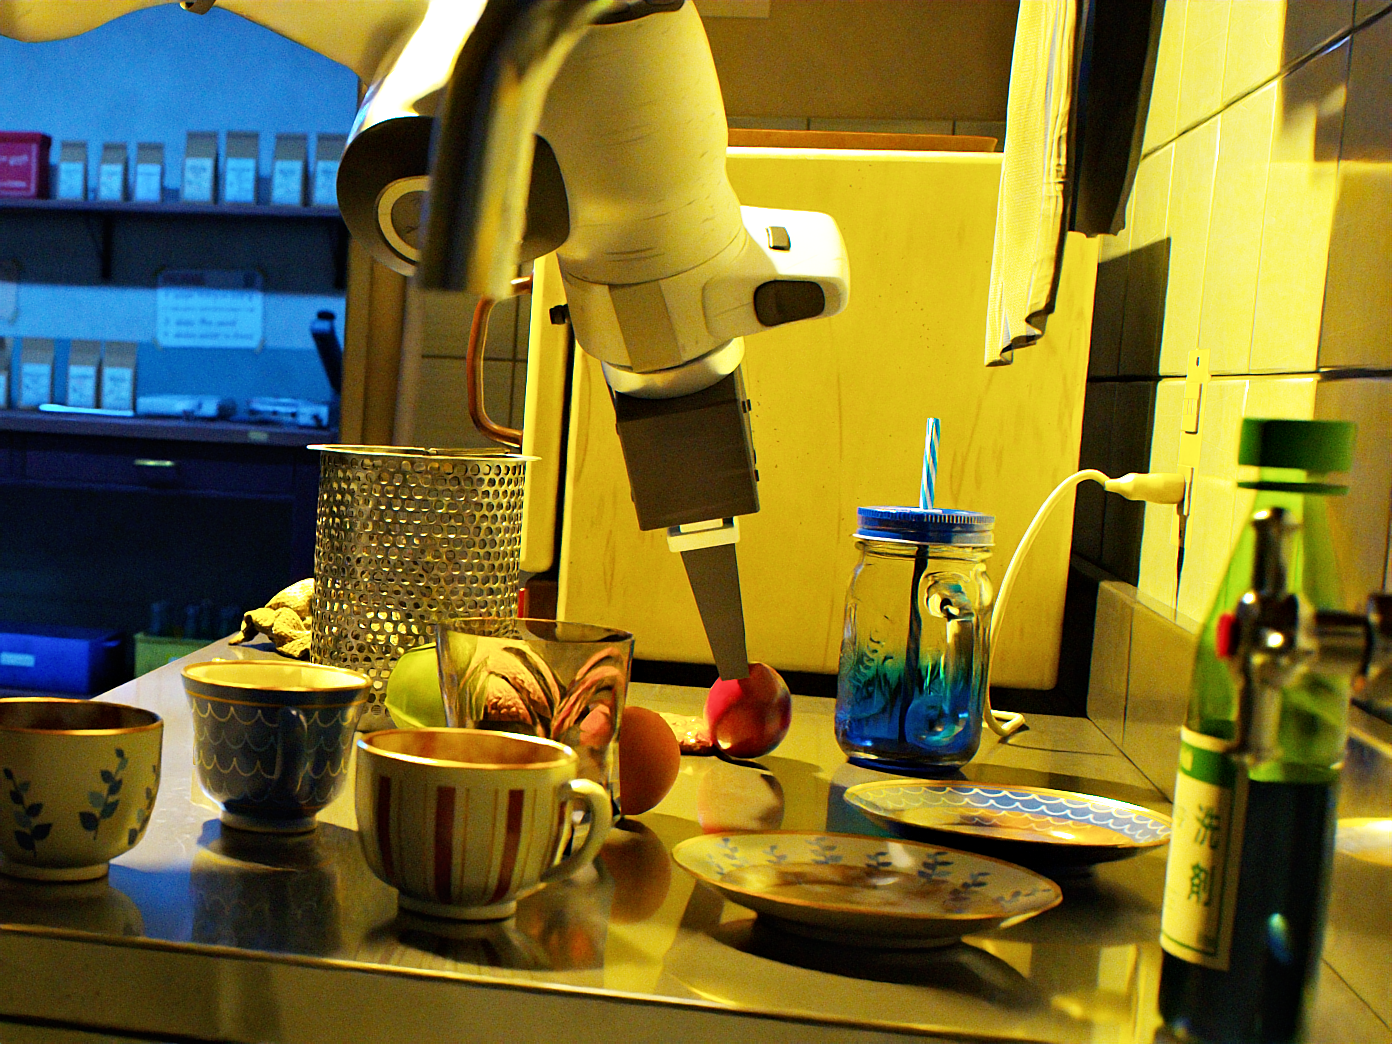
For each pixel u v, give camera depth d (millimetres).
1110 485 1328
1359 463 940
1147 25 907
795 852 928
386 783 840
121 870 909
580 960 801
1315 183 1056
